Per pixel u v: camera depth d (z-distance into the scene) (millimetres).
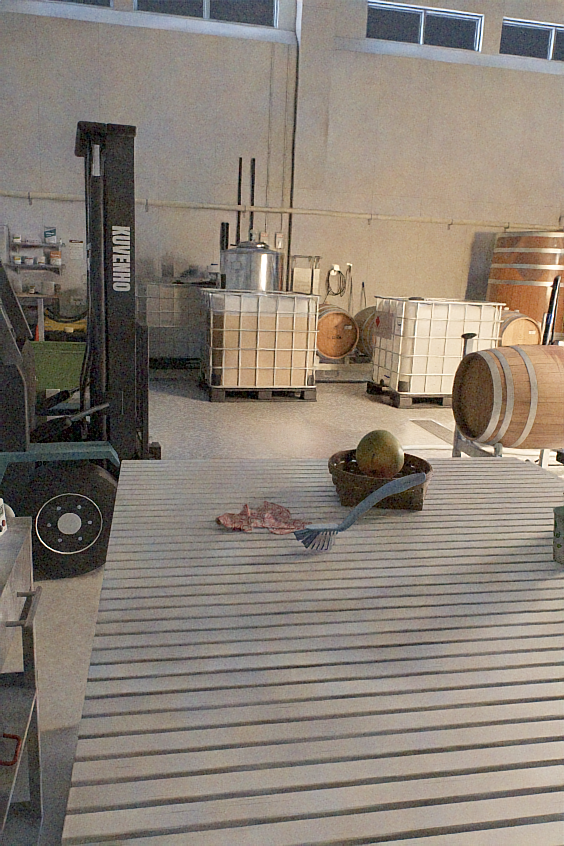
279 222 11817
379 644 1097
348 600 1238
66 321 8132
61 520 3078
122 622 1137
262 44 11097
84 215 11168
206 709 916
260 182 11597
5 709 1464
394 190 12084
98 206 2981
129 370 3192
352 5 11487
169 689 957
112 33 10631
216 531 1532
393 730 893
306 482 1923
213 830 721
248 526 1548
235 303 7203
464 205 12402
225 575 1316
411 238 12350
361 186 11952
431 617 1197
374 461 1808
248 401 7462
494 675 1025
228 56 11038
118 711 905
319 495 1809
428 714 927
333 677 1002
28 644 1514
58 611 2857
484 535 1580
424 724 906
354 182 11912
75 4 10680
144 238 11437
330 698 960
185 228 11530
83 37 10565
